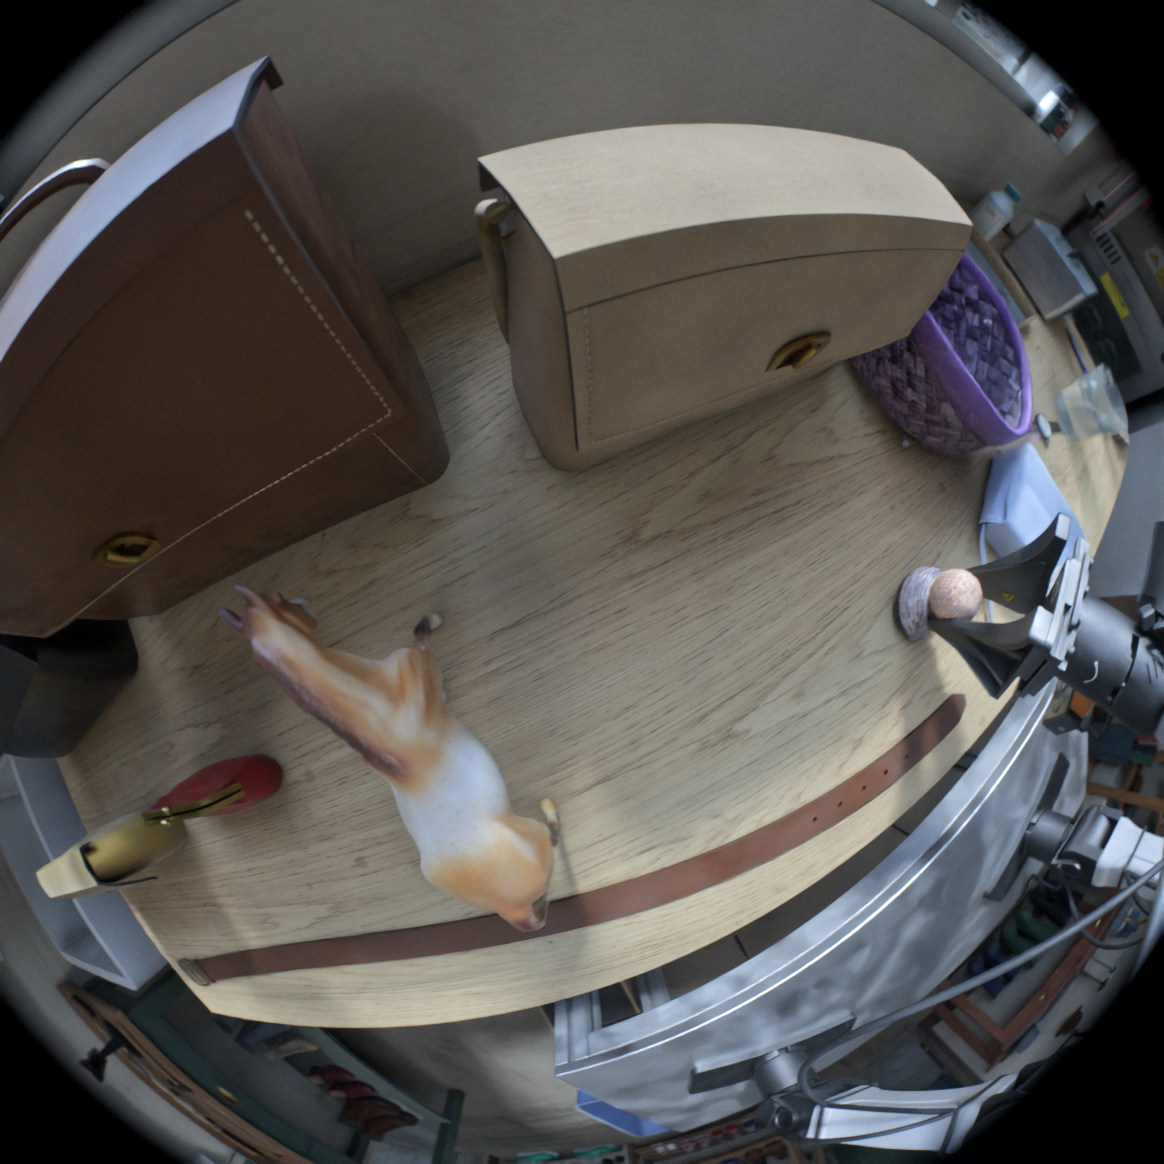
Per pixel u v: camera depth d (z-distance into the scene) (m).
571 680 0.281
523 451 0.292
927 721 0.273
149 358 0.077
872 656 0.281
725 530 0.288
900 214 0.102
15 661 0.141
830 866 0.268
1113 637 0.096
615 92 0.178
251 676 0.280
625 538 0.288
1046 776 0.249
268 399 0.121
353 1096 0.672
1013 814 0.250
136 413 0.090
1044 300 0.288
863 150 0.105
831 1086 0.135
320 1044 0.771
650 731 0.278
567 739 0.278
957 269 0.220
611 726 0.278
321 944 0.257
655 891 0.265
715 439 0.293
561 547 0.287
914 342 0.214
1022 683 0.169
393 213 0.227
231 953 0.252
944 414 0.234
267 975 0.253
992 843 0.248
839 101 0.180
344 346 0.117
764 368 0.186
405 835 0.271
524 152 0.100
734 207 0.098
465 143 0.192
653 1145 0.824
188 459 0.124
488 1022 1.020
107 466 0.098
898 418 0.277
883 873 0.286
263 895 0.263
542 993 0.259
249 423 0.127
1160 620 0.064
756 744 0.277
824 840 0.270
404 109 0.146
